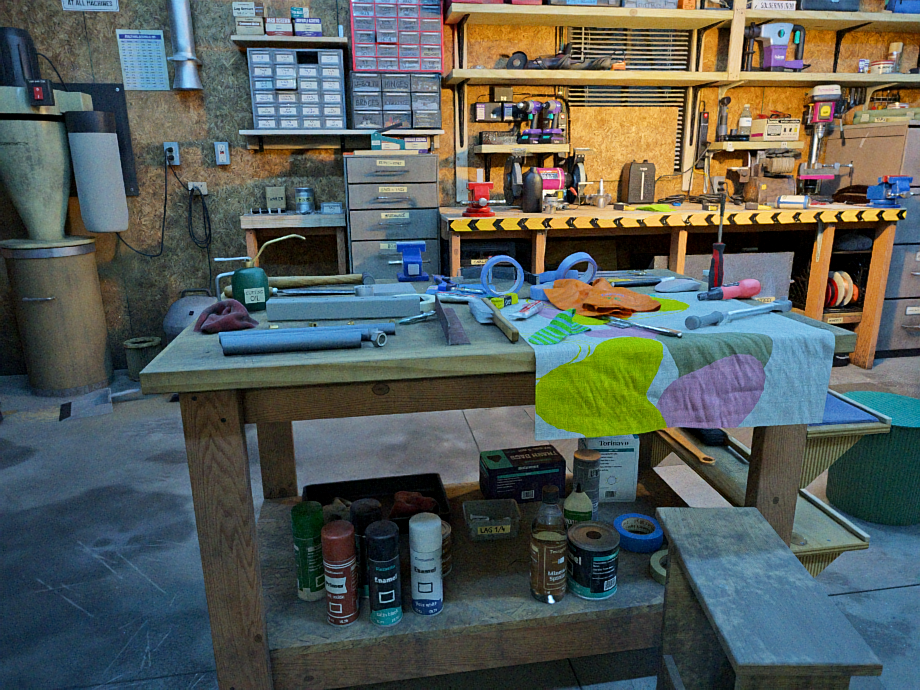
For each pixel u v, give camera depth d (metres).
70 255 3.105
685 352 1.097
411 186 3.089
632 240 3.922
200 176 3.443
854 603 1.665
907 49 3.878
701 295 1.412
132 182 3.388
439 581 1.297
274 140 3.436
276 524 1.644
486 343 1.108
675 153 3.844
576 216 3.002
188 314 3.188
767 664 0.800
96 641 1.557
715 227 3.253
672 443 1.808
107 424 2.870
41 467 2.464
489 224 2.947
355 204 3.070
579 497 1.468
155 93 3.306
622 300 1.374
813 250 3.369
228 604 1.139
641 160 3.789
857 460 2.026
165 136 3.366
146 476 2.385
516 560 1.486
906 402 2.100
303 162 3.506
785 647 0.825
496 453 1.775
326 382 1.019
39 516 2.118
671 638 1.189
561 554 1.311
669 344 1.094
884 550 1.890
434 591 1.292
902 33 3.847
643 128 3.741
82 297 3.187
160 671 1.463
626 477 1.715
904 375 3.420
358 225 3.098
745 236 4.033
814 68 3.818
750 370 1.124
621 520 1.580
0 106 2.848
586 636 1.330
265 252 3.600
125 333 3.596
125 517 2.107
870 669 0.799
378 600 1.261
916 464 1.950
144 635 1.575
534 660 1.325
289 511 1.706
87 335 3.233
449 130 3.583
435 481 1.802
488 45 3.498
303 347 1.065
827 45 3.794
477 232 3.068
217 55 3.305
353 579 1.267
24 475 2.401
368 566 1.256
